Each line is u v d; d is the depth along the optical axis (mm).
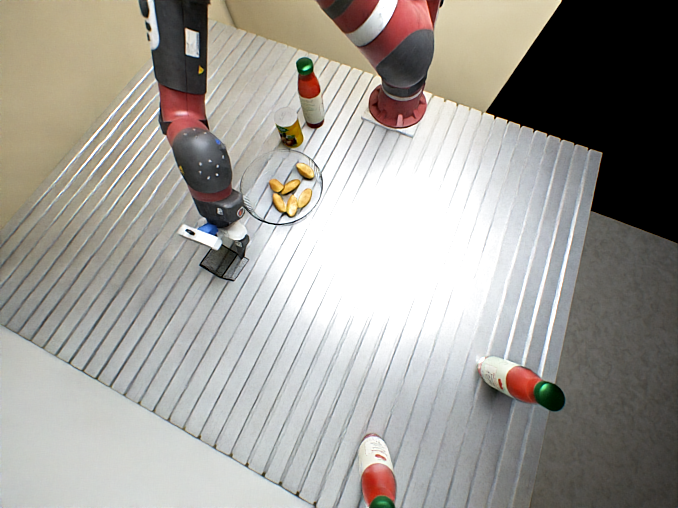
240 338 666
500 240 747
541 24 870
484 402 622
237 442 613
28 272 720
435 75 1194
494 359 597
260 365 648
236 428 610
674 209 1290
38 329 681
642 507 1143
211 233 553
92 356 663
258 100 880
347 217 771
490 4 880
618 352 1321
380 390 633
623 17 774
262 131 844
